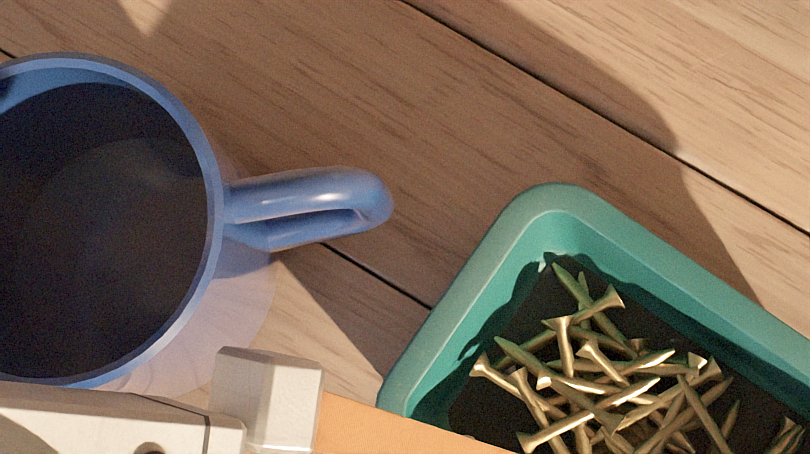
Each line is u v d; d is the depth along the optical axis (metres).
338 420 0.391
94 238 0.578
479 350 0.566
